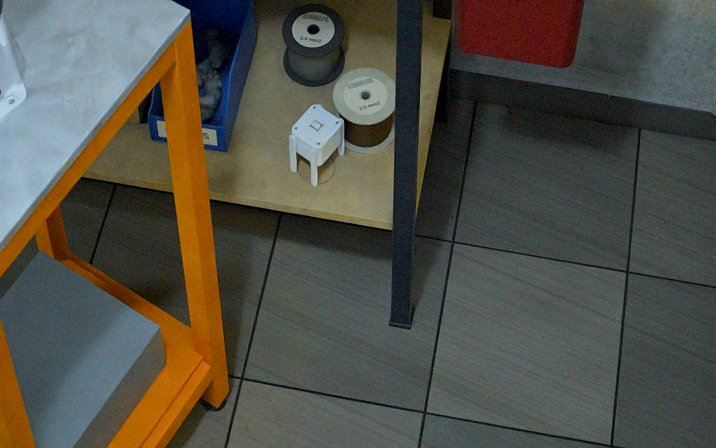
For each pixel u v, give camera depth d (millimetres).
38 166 2011
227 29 2938
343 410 2813
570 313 2923
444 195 3076
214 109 2855
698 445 2768
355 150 2803
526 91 3155
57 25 2146
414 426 2794
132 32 2137
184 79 2220
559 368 2858
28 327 2606
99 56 2114
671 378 2844
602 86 3111
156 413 2634
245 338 2898
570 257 2993
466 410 2812
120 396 2569
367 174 2776
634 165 3115
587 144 3144
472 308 2931
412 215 2681
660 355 2871
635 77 3075
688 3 2915
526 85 3144
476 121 3178
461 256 2996
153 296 2949
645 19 2965
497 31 2483
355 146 2808
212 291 2581
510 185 3088
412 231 2712
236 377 2854
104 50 2120
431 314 2924
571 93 3134
